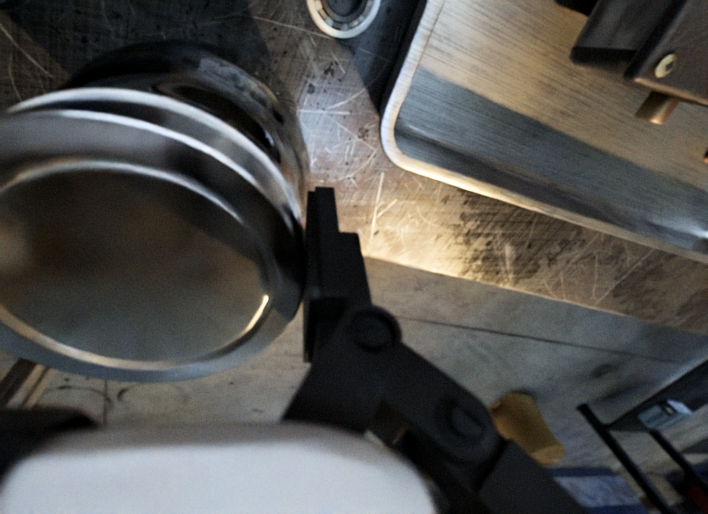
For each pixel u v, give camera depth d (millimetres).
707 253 267
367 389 52
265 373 1738
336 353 55
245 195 63
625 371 2540
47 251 63
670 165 249
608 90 205
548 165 229
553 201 211
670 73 134
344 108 185
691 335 2377
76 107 52
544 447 2096
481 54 179
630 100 212
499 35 175
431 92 186
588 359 2320
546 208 203
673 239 262
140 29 149
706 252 269
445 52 175
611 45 146
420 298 1618
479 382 2221
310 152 196
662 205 273
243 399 1838
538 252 283
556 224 267
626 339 2249
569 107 206
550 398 2583
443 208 238
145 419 1780
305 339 75
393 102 150
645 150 237
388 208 229
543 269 297
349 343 57
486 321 1831
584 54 159
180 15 149
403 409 56
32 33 144
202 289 75
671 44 127
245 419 1959
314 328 70
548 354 2175
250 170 63
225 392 1771
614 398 2812
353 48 169
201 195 63
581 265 304
